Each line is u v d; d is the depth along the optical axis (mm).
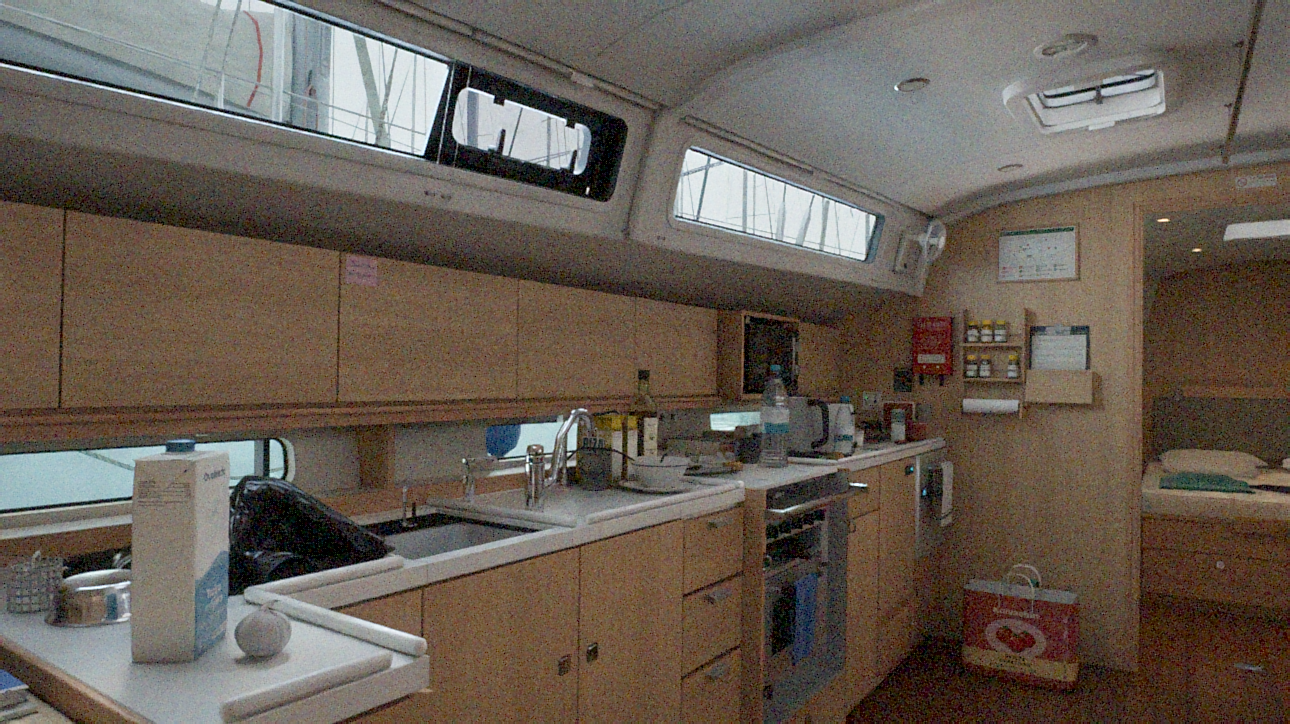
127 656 758
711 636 1864
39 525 1342
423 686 775
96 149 1160
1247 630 3765
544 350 2129
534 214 1842
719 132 2240
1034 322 3469
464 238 1829
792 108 2234
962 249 3645
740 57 1901
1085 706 2878
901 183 3070
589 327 2289
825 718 2332
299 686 666
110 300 1263
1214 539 4070
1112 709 2850
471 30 1550
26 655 751
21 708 677
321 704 683
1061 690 3007
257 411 1458
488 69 1635
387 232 1696
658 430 2931
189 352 1366
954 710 2841
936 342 3657
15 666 757
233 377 1431
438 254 1885
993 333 3563
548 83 1762
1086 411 3348
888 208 3300
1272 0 1709
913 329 3717
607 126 1984
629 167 2044
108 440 1465
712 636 1868
